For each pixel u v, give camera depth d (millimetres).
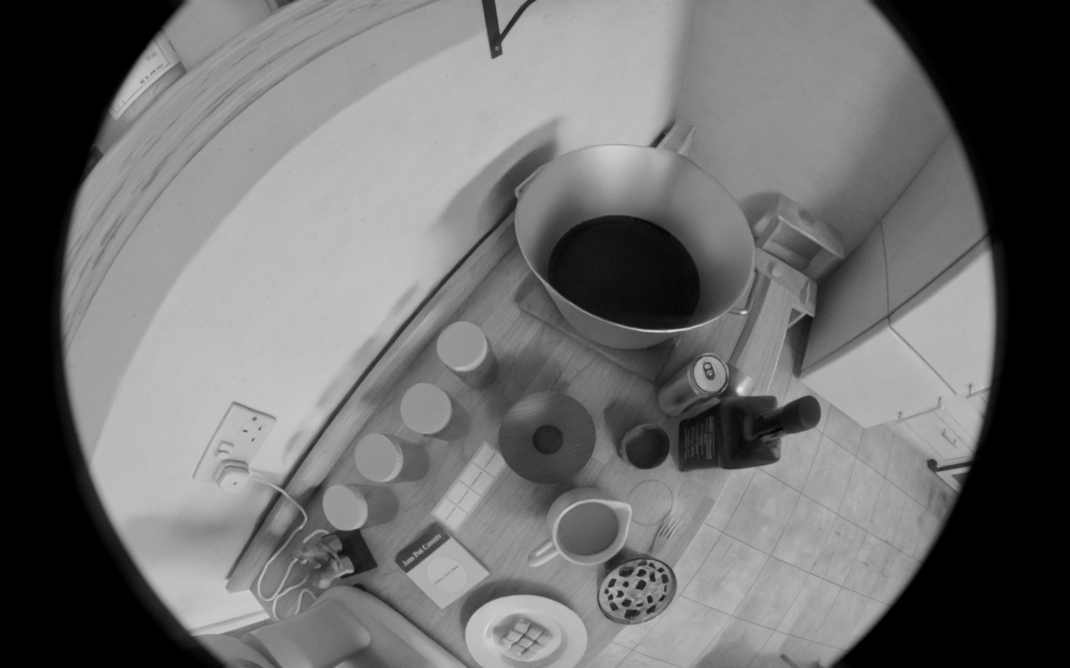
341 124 264
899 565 642
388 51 248
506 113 461
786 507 1034
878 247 874
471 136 433
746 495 1104
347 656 246
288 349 347
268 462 376
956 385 487
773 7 601
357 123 279
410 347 526
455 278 551
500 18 322
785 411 234
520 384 525
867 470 992
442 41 289
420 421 394
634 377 513
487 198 553
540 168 493
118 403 139
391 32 234
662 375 489
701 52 978
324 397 444
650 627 887
